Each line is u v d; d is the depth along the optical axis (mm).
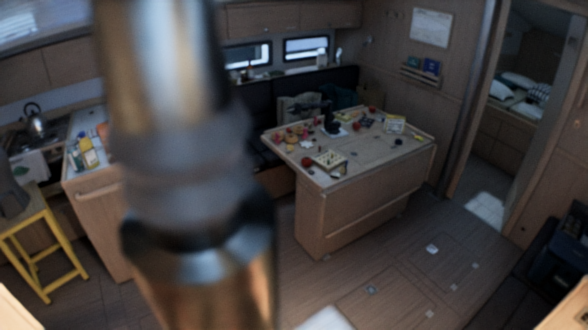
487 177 2957
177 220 68
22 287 1708
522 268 1436
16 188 1408
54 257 1988
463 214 2487
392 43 2711
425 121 2679
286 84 2786
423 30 2366
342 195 1754
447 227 2361
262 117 2805
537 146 2002
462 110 2196
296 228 2214
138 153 59
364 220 2200
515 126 2792
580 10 1245
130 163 60
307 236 2094
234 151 69
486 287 1838
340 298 1851
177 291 74
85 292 1772
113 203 1562
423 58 2474
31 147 1765
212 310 80
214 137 63
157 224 70
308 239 2095
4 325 457
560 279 1184
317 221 1777
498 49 1854
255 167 2332
